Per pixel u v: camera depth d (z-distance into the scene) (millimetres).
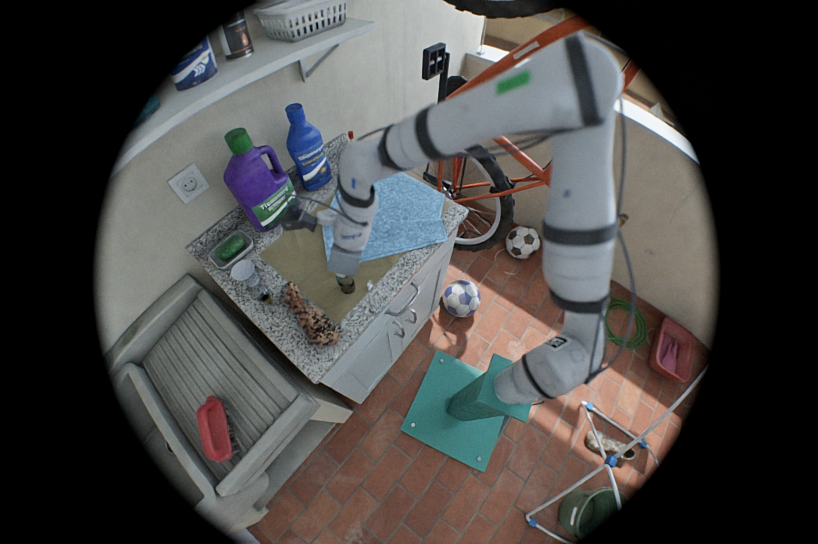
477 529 1114
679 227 1181
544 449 1283
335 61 787
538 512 1140
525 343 1560
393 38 900
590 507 1123
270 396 659
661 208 1194
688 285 1327
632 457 1159
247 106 663
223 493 528
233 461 597
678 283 1370
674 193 1101
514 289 1734
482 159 986
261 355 694
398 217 839
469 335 1587
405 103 1174
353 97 931
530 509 1148
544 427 1335
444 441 1302
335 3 515
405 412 1381
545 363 435
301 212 541
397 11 834
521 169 1592
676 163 1008
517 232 1715
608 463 855
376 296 711
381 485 1214
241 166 640
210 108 590
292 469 1166
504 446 1296
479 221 2014
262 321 675
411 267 755
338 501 1177
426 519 1141
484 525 1122
